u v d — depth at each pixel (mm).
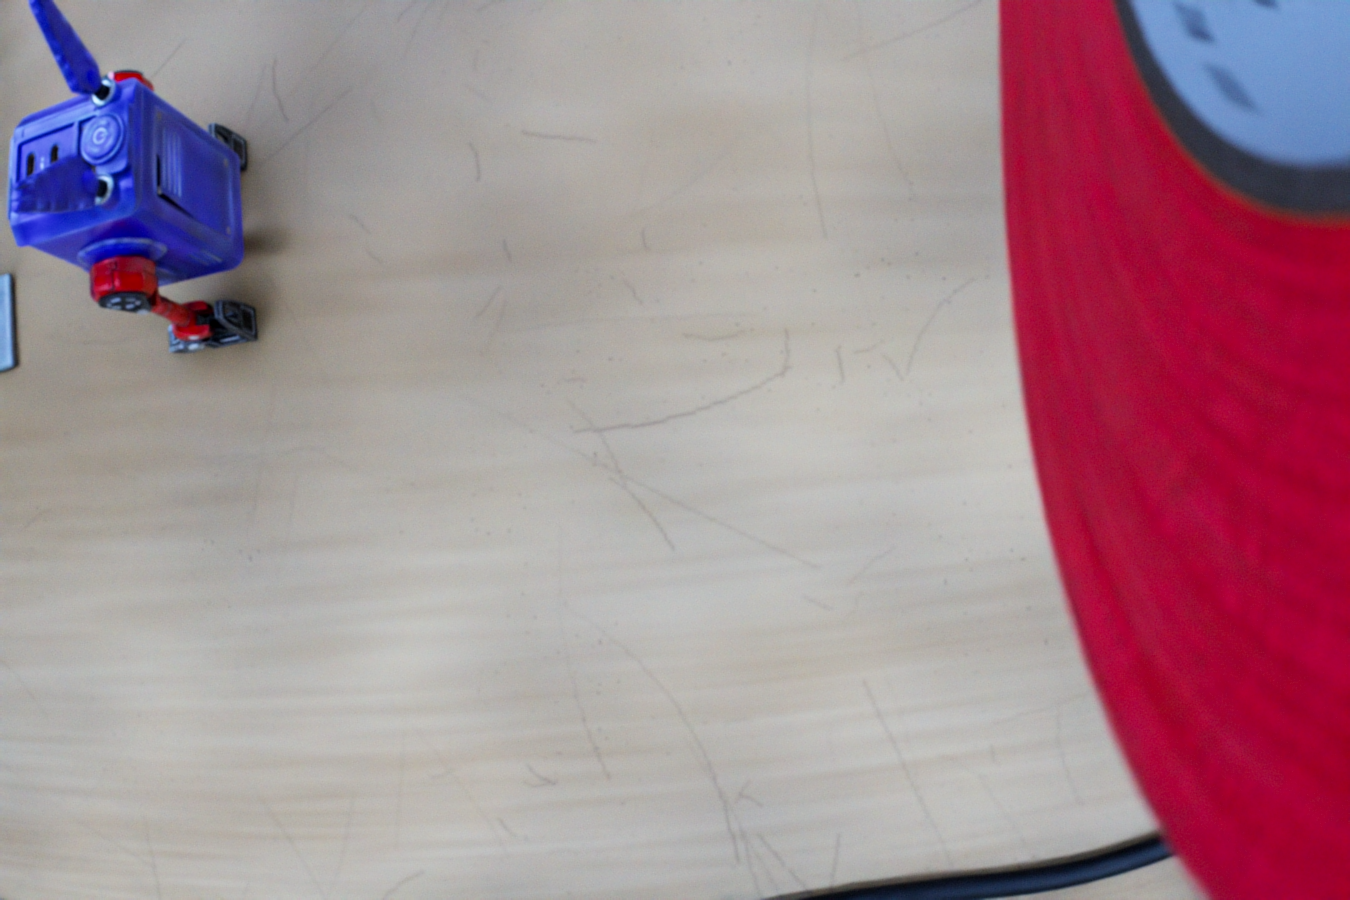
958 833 281
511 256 304
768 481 293
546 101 307
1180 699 53
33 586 305
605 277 301
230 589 300
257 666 298
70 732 300
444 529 298
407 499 299
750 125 303
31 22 325
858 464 292
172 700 298
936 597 287
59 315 313
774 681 288
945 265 295
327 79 313
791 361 296
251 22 317
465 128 308
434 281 305
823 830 283
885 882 281
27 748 300
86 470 307
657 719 289
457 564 297
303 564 300
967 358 293
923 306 295
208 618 300
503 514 297
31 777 299
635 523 294
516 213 305
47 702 301
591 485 296
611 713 290
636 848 286
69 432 309
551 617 294
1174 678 54
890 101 301
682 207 302
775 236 299
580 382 299
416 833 290
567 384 299
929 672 285
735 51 305
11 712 302
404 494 299
